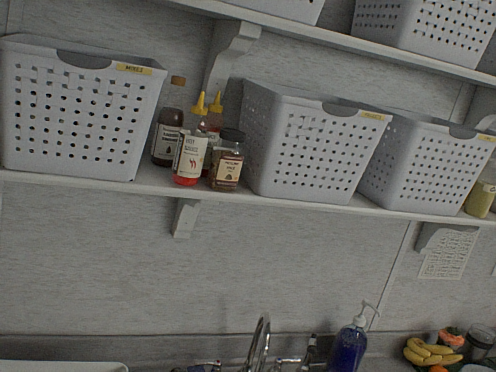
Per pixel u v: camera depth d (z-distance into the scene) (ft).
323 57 4.043
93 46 3.397
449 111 4.688
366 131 3.401
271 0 2.881
